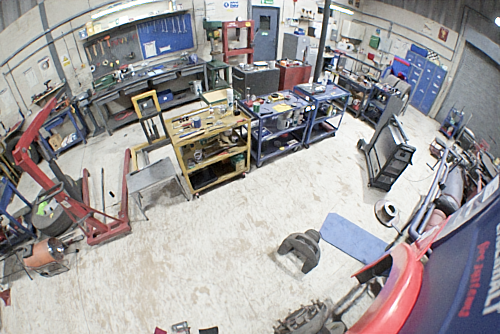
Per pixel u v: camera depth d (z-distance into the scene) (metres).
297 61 2.897
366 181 2.375
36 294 1.047
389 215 1.858
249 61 4.186
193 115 1.937
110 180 2.407
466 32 1.562
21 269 1.069
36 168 0.788
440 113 3.817
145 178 1.794
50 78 2.081
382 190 2.255
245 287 1.544
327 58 5.371
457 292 0.174
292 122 2.362
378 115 3.471
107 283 1.439
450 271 0.264
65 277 1.355
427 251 0.807
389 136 1.950
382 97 3.101
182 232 1.923
